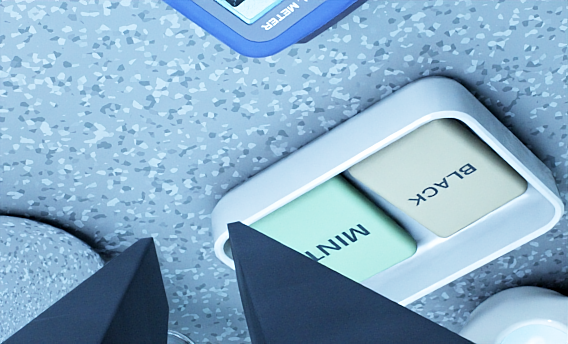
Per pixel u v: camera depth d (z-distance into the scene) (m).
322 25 0.372
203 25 0.365
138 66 0.420
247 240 0.157
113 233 0.480
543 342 0.546
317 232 0.474
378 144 0.431
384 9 0.415
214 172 0.462
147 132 0.443
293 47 0.422
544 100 0.455
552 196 0.462
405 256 0.490
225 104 0.438
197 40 0.415
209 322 0.527
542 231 0.476
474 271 0.524
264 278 0.144
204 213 0.478
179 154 0.453
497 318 0.508
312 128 0.451
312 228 0.472
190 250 0.492
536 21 0.427
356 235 0.478
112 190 0.462
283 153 0.459
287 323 0.131
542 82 0.448
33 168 0.449
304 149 0.452
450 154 0.451
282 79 0.432
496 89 0.448
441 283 0.492
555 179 0.487
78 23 0.404
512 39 0.431
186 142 0.449
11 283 0.441
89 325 0.140
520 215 0.484
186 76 0.426
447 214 0.475
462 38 0.428
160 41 0.414
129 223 0.477
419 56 0.432
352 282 0.139
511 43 0.433
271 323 0.132
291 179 0.448
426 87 0.431
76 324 0.140
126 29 0.408
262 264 0.148
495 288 0.534
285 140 0.454
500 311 0.510
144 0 0.401
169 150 0.451
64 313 0.144
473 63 0.437
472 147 0.451
